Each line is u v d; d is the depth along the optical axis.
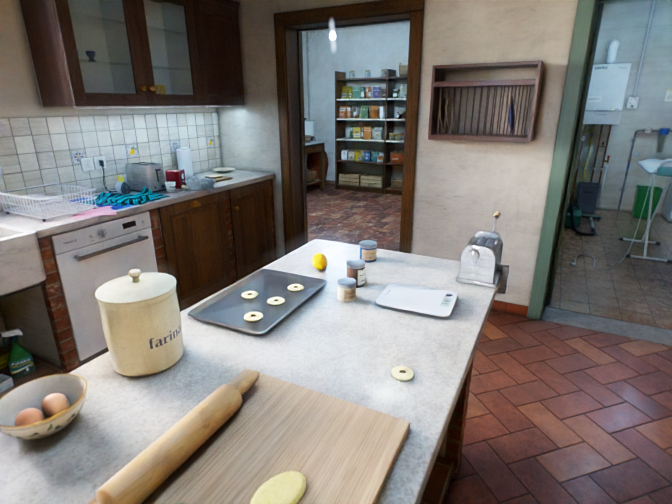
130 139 3.080
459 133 2.872
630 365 2.483
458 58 2.763
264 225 3.714
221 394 0.766
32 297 2.254
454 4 2.683
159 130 3.291
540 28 2.511
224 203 3.209
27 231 2.026
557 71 2.534
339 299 1.290
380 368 0.961
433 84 2.645
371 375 0.936
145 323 0.893
